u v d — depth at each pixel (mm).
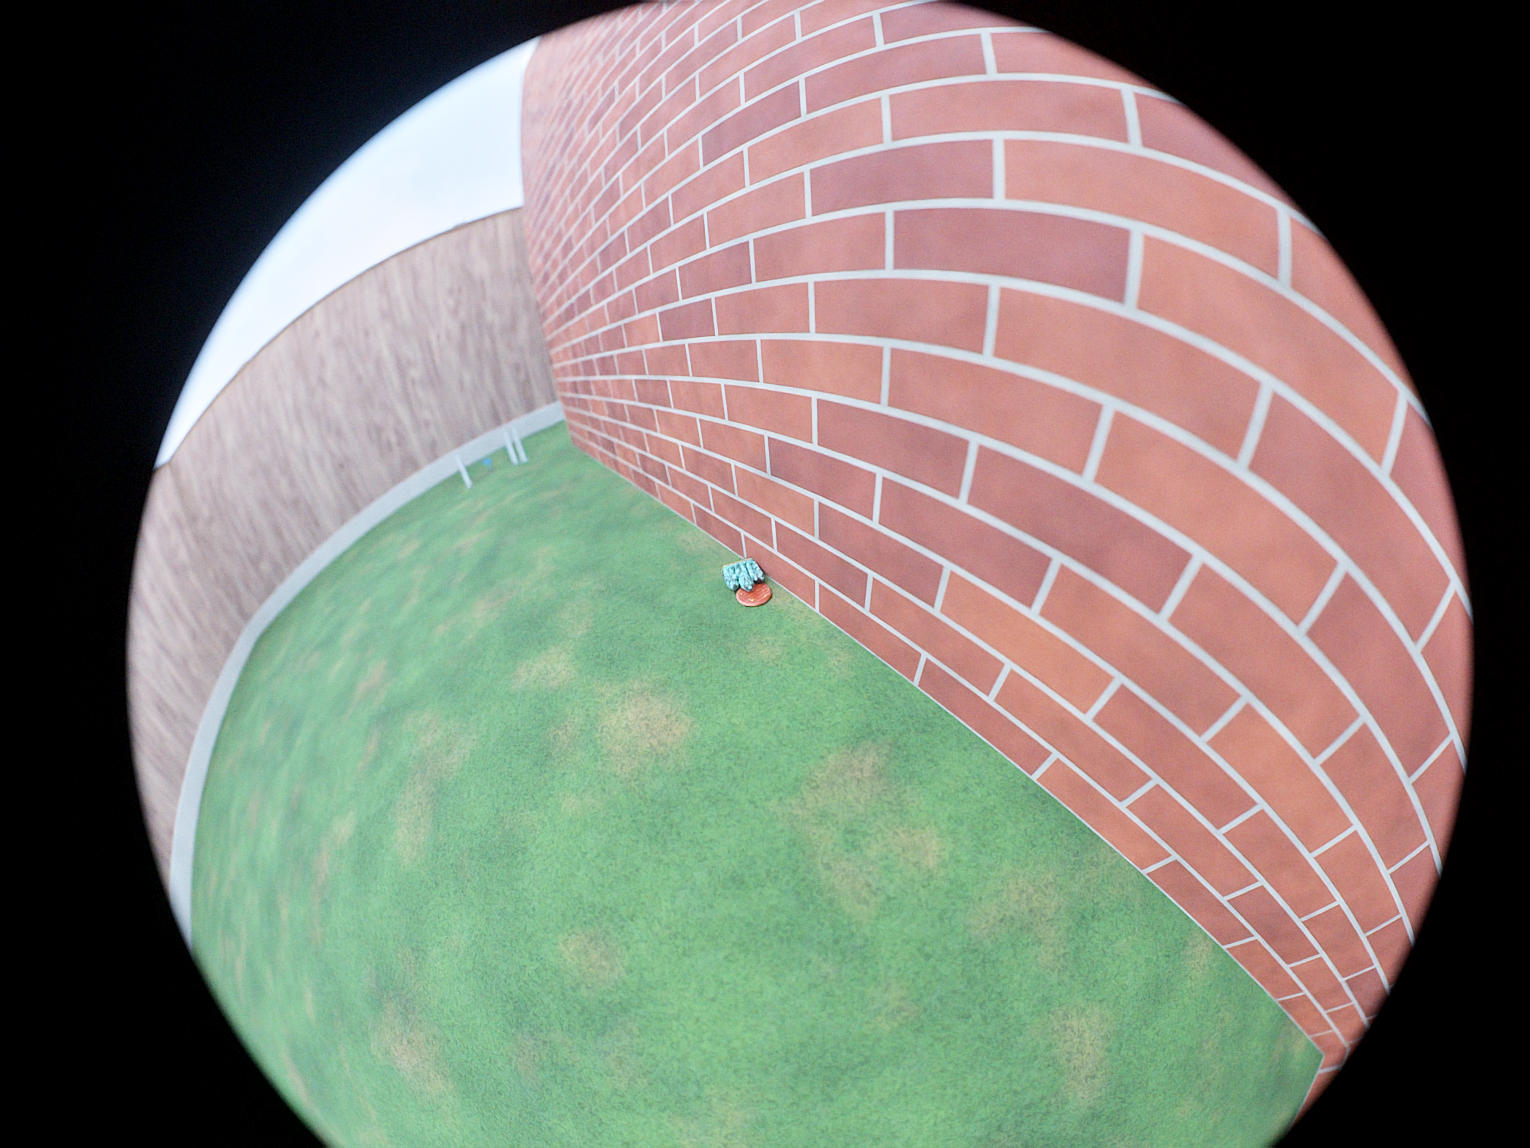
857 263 266
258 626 995
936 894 395
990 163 112
